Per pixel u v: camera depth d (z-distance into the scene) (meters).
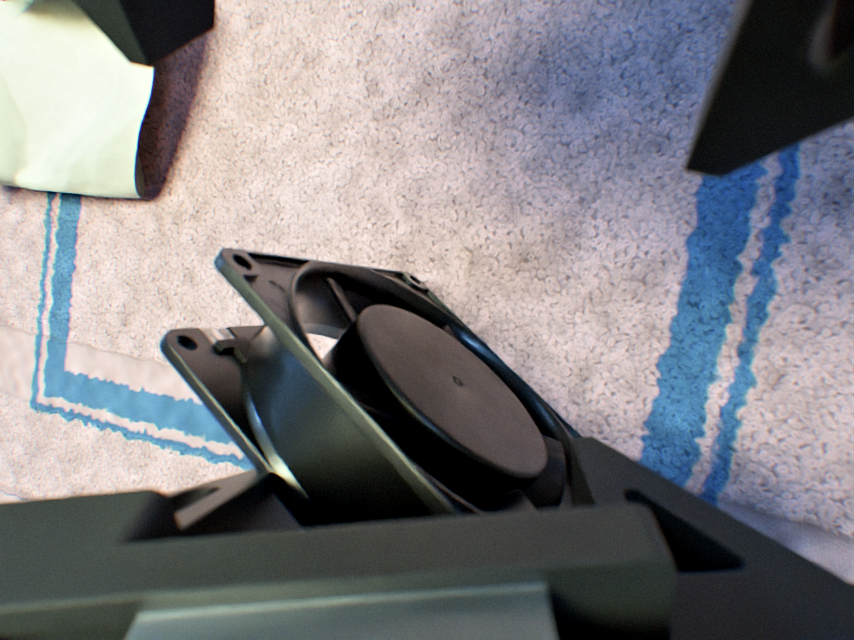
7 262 0.284
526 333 0.180
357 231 0.197
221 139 0.228
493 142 0.183
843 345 0.148
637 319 0.165
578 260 0.167
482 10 0.183
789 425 0.153
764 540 0.083
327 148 0.208
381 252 0.194
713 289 0.157
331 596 0.055
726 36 0.063
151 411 0.248
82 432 0.266
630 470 0.101
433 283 0.192
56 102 0.249
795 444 0.152
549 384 0.178
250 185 0.223
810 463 0.151
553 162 0.175
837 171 0.147
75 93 0.247
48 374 0.274
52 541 0.064
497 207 0.177
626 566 0.053
